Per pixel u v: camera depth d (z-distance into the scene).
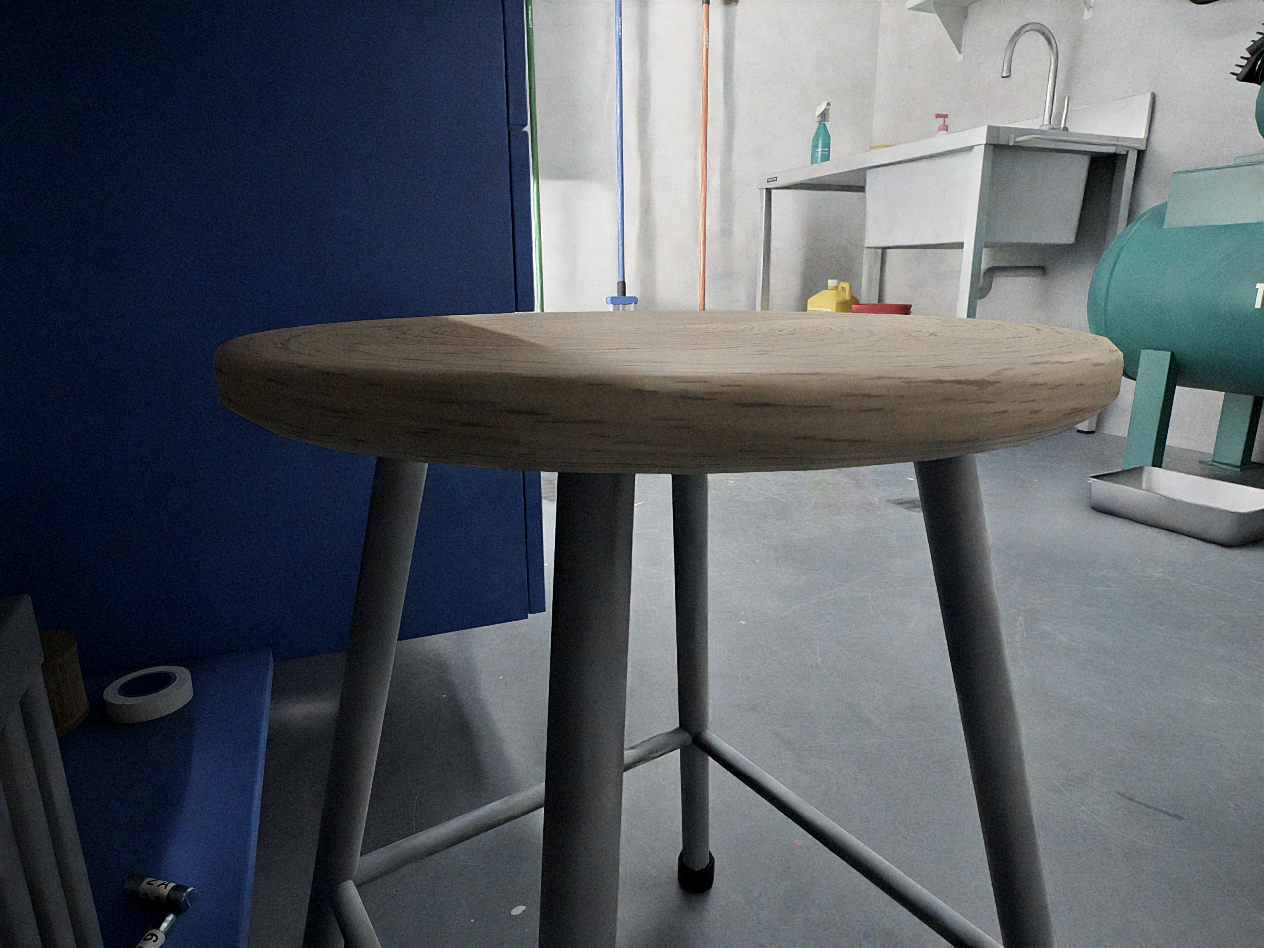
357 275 0.623
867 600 1.159
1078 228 2.382
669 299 3.020
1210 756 0.779
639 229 2.906
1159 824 0.683
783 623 1.084
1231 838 0.666
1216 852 0.650
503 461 0.165
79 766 0.501
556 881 0.201
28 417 0.562
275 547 0.648
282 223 0.594
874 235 2.437
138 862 0.418
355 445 0.179
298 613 0.669
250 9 0.555
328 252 0.611
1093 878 0.623
